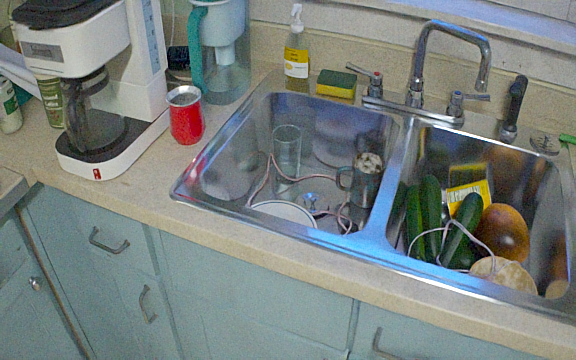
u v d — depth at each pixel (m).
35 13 0.697
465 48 1.007
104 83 0.837
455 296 0.671
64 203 1.034
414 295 0.677
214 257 0.852
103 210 0.932
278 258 0.743
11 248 0.943
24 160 0.949
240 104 1.086
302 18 1.142
